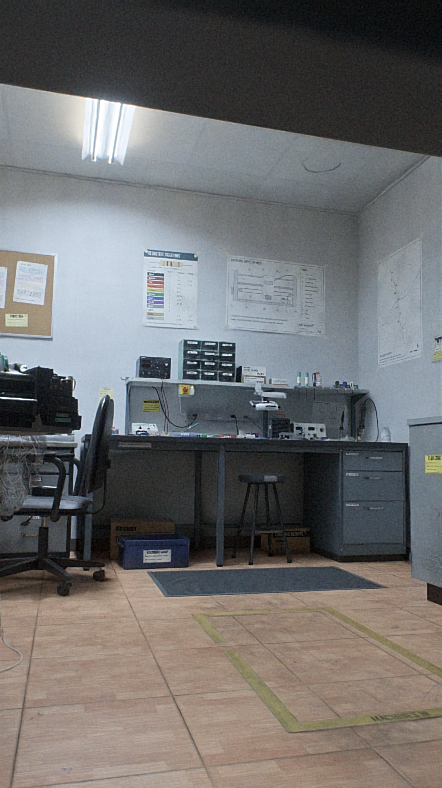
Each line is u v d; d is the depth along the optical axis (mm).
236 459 4575
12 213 4316
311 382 4795
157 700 1644
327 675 1859
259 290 4750
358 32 74
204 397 4555
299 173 4360
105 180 4493
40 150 4099
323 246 4936
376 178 4416
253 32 73
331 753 1363
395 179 4426
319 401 4796
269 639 2222
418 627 2420
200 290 4627
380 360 4570
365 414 4411
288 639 2226
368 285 4811
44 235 4360
